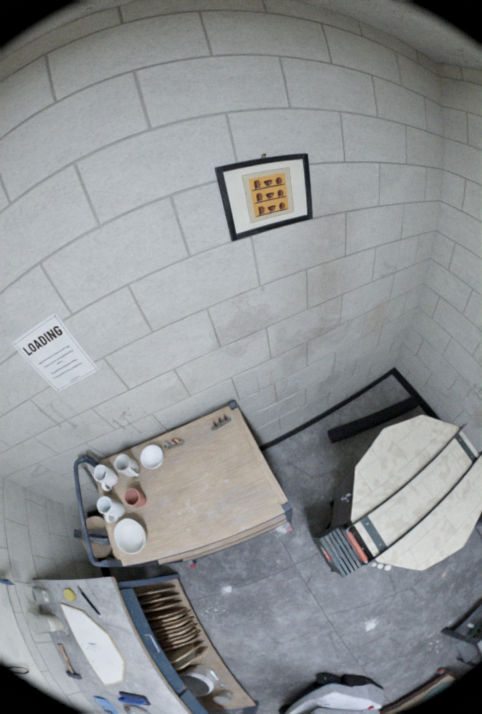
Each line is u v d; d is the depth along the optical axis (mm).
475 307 1016
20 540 747
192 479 970
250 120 475
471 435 1280
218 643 884
